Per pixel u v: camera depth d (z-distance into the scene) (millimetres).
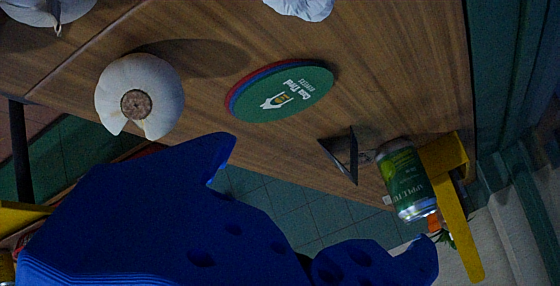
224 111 420
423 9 360
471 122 757
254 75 373
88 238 71
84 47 276
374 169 817
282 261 74
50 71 282
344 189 884
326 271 80
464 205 753
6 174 2133
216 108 410
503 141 995
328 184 803
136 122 286
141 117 282
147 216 76
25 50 254
